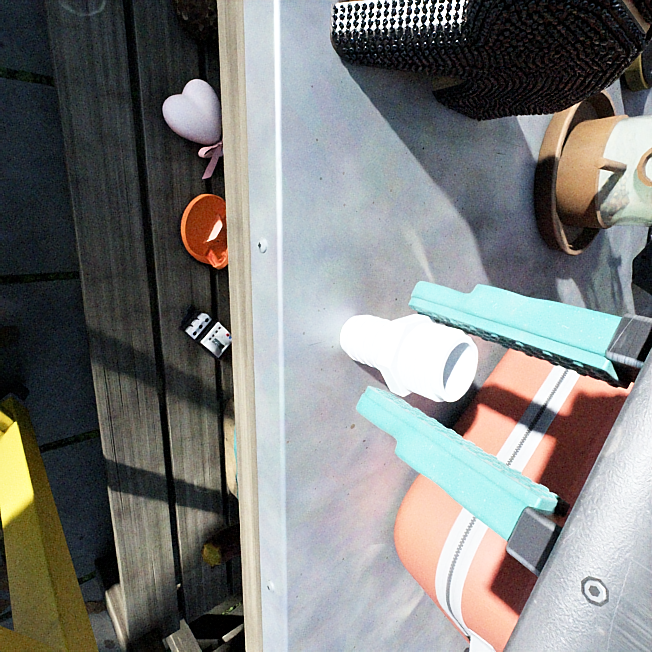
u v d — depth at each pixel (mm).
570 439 205
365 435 202
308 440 178
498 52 135
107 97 595
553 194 252
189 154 684
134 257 660
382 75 165
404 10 137
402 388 155
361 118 162
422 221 198
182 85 657
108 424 684
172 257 699
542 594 84
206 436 808
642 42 126
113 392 679
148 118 634
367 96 162
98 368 657
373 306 188
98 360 655
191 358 756
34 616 344
